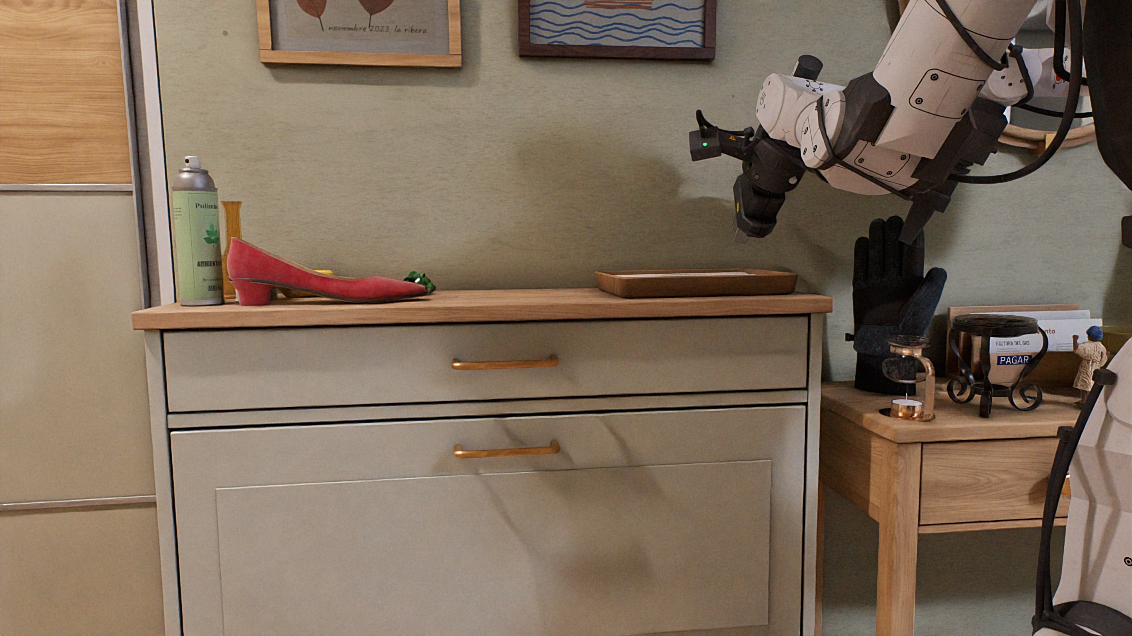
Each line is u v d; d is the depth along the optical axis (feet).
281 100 3.596
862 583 4.301
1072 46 1.779
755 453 3.248
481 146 3.742
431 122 3.698
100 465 3.770
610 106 3.803
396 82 3.655
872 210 4.050
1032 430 3.162
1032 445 3.207
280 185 3.640
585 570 3.199
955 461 3.169
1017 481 3.218
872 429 3.260
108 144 3.605
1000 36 1.920
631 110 3.819
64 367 3.695
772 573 3.324
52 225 3.615
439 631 3.146
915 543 3.181
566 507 3.156
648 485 3.192
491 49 3.695
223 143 3.585
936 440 3.112
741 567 3.292
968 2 1.877
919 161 2.280
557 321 3.076
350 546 3.055
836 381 4.051
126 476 3.792
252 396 2.943
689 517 3.234
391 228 3.731
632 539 3.211
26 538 3.765
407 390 3.020
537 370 3.080
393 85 3.655
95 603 3.845
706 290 3.222
